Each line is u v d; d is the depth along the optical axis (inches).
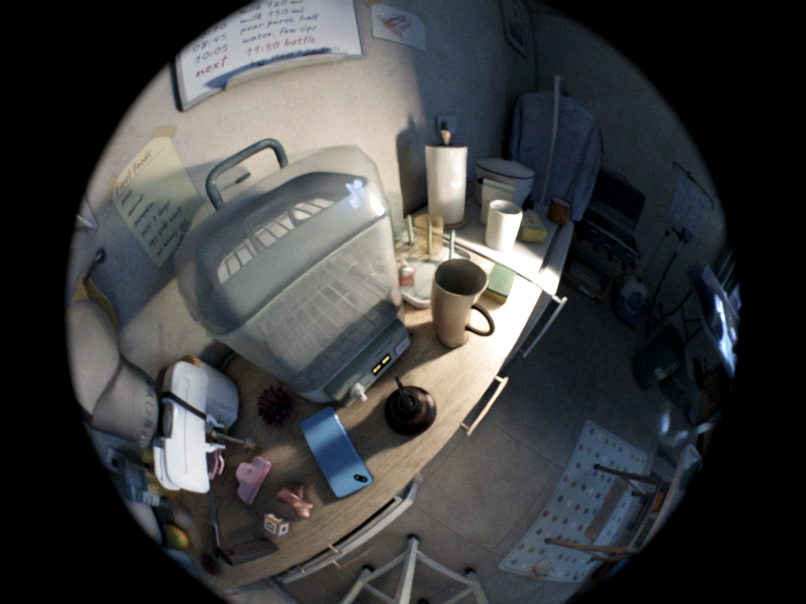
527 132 28.99
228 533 5.80
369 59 9.93
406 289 18.27
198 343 13.08
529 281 18.51
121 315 5.44
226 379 12.96
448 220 23.11
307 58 6.23
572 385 39.88
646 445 21.11
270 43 3.80
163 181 5.48
